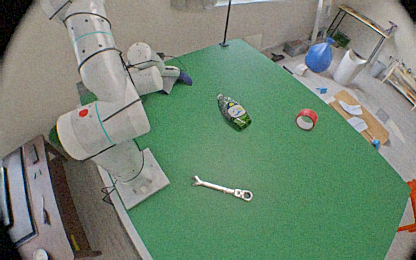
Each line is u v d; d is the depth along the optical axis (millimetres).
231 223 657
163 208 662
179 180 729
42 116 1275
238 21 1943
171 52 1736
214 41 1976
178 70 829
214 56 1224
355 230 664
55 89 1214
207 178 746
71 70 1208
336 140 926
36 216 841
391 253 1244
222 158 803
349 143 925
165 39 1577
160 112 909
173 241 602
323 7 2747
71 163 1470
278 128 927
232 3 1635
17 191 865
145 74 624
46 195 923
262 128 916
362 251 613
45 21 829
